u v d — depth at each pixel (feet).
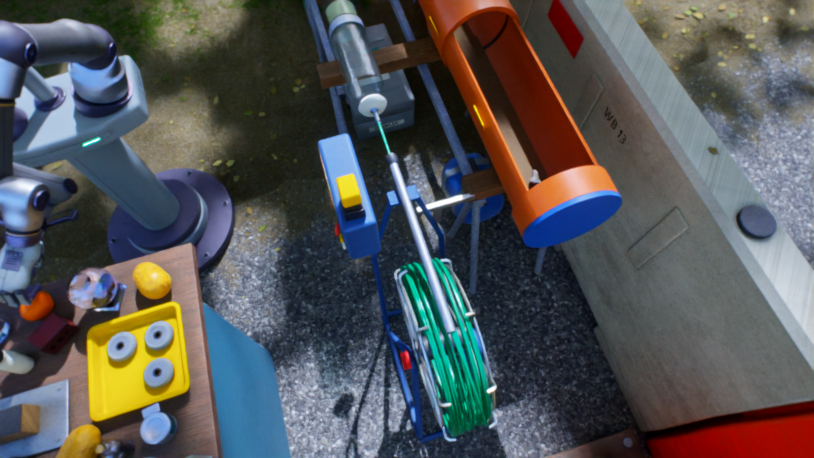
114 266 4.110
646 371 5.399
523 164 4.758
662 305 5.140
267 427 4.992
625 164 5.178
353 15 4.966
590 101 5.471
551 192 3.791
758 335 4.040
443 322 3.735
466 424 3.980
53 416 3.586
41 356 3.804
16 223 3.271
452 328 3.694
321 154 3.593
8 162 3.296
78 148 4.672
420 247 3.985
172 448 3.491
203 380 3.688
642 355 5.435
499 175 4.331
